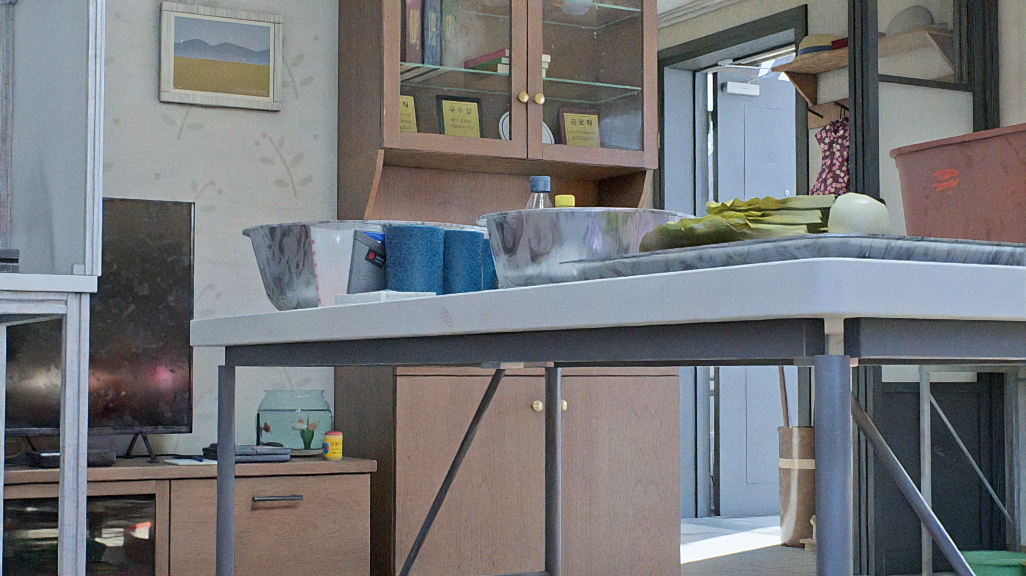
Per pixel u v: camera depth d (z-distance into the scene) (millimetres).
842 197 1343
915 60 5299
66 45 2871
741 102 7334
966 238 1619
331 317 1986
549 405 2765
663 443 4180
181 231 3793
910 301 1199
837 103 6006
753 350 1293
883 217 1330
